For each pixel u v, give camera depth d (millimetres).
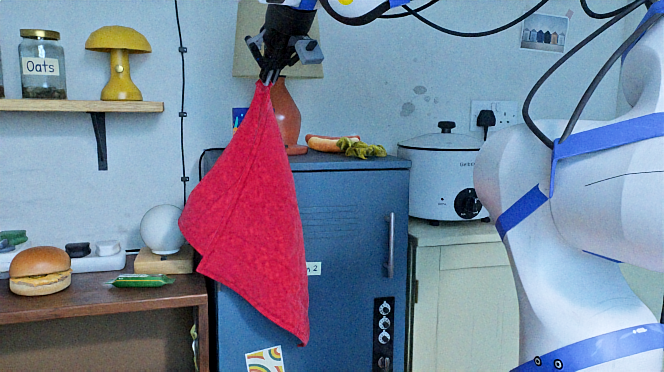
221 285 1014
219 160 950
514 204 475
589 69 1593
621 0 1587
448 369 1190
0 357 1240
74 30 1205
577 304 449
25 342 1250
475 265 1163
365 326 1111
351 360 1114
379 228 1087
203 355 1025
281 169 970
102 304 953
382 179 1073
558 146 424
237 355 1044
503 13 1489
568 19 1546
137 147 1277
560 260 468
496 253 1174
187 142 1307
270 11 847
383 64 1415
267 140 962
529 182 458
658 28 474
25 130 1208
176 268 1110
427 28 1435
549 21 1527
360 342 1114
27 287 976
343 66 1386
